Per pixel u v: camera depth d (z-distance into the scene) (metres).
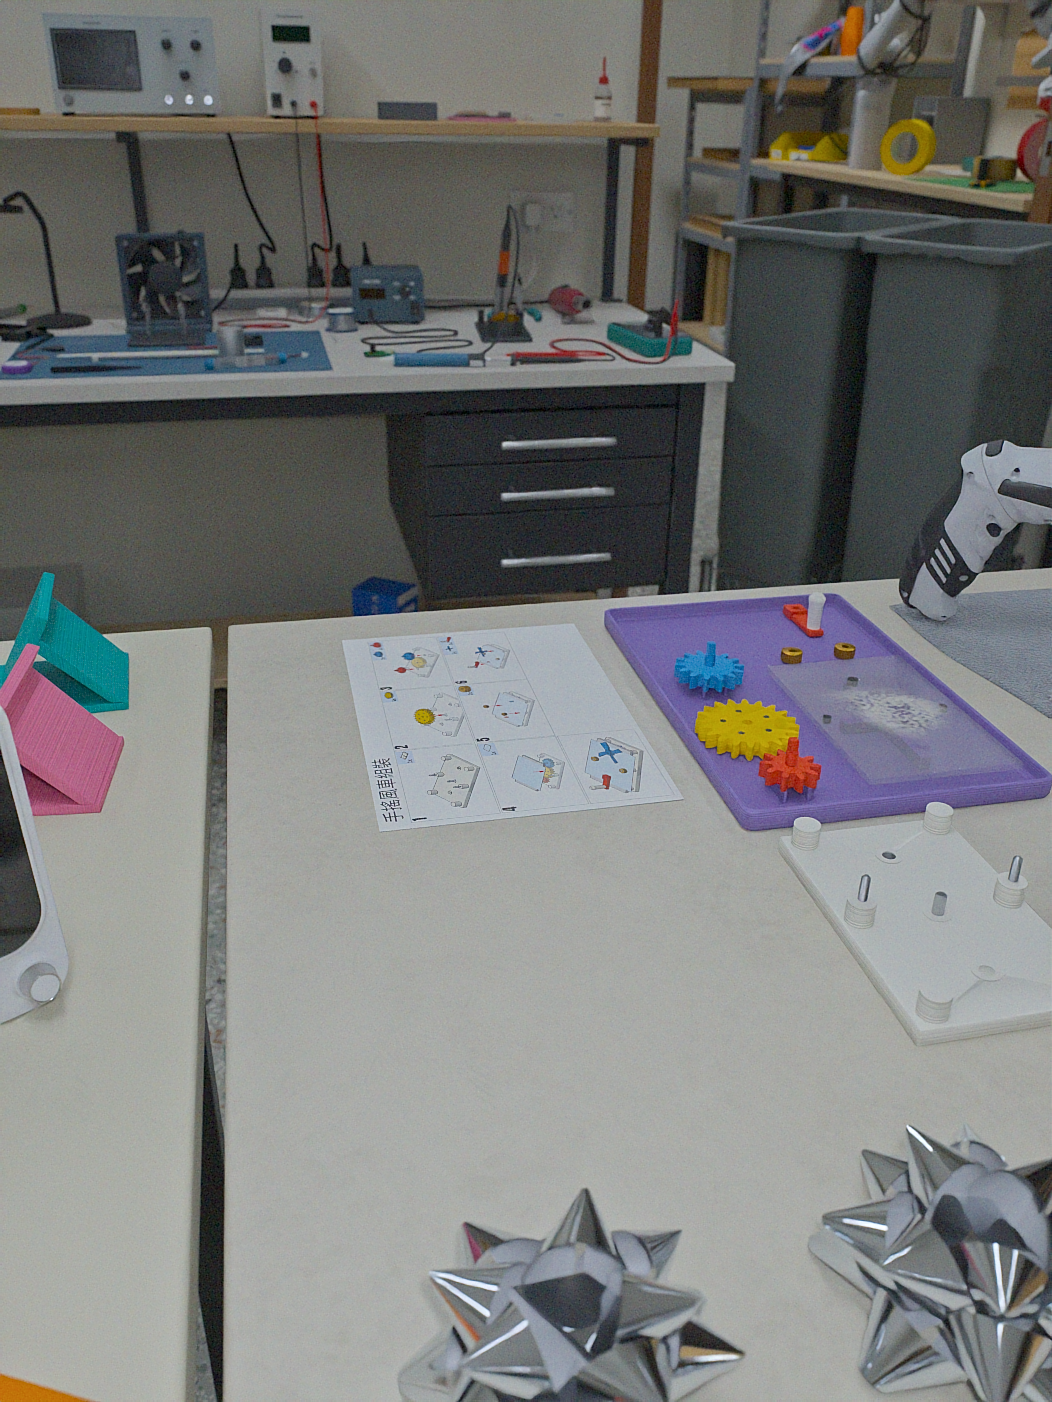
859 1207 0.337
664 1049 0.434
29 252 2.016
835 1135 0.400
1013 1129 0.403
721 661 0.688
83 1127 0.397
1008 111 3.597
